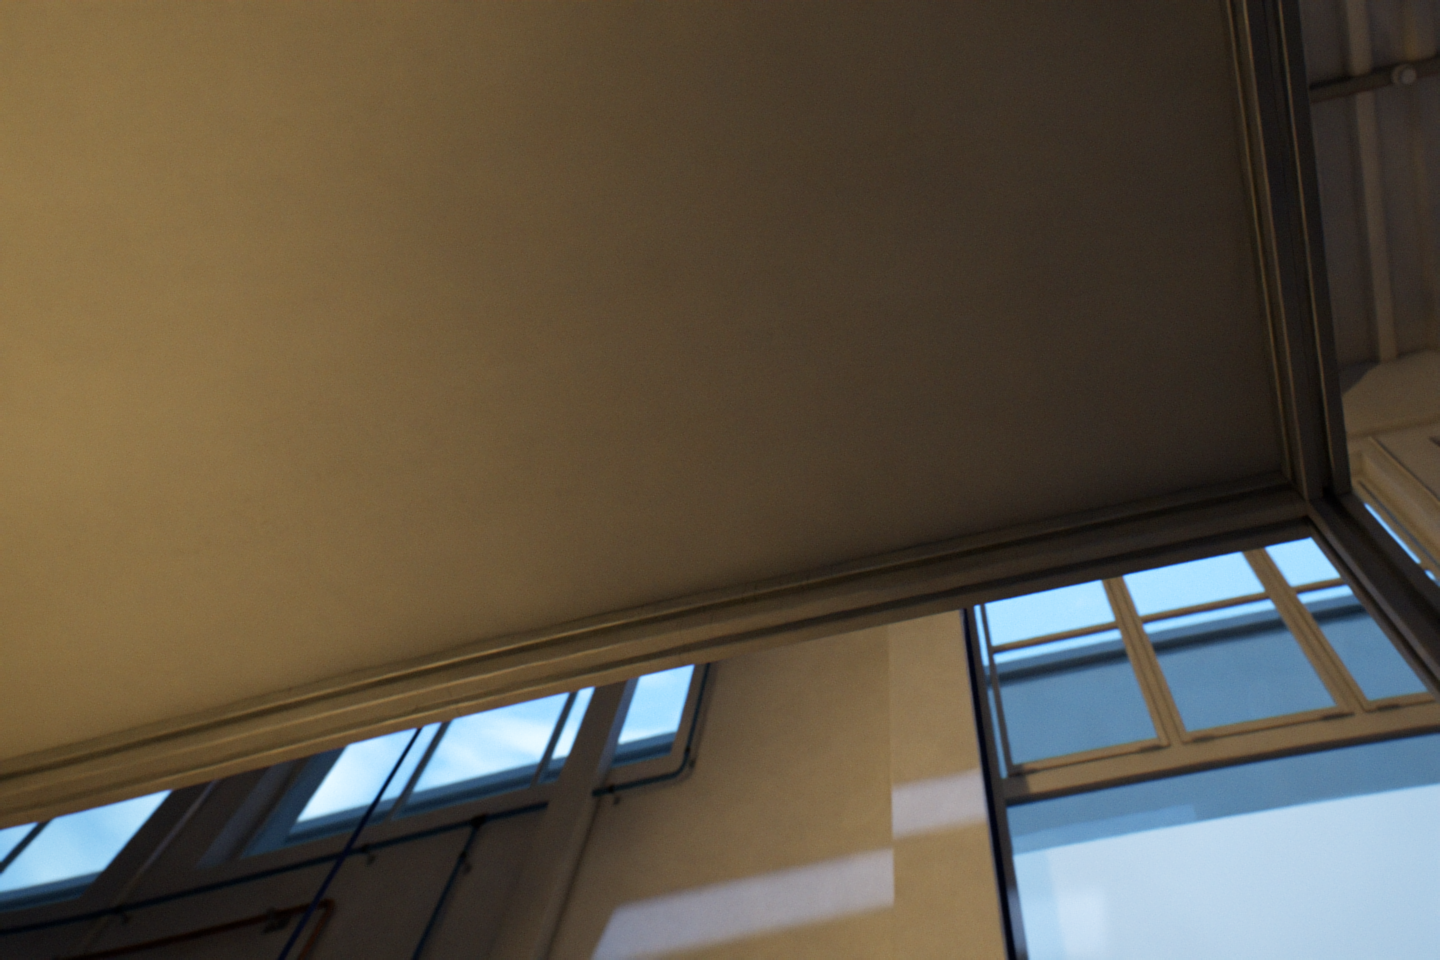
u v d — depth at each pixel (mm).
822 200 597
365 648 704
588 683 666
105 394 637
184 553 676
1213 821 2318
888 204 598
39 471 654
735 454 655
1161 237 605
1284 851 2216
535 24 562
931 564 665
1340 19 3466
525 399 641
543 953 2305
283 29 562
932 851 2197
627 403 642
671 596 692
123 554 676
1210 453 656
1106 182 594
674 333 625
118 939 2743
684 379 636
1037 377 637
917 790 2358
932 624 2906
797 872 2341
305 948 2493
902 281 614
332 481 660
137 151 585
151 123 580
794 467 658
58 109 577
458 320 622
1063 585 641
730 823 2524
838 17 561
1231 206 599
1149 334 627
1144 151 588
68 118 578
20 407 639
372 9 559
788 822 2479
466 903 2523
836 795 2518
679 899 2360
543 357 631
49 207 596
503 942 2308
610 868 2496
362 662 708
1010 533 665
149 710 718
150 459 653
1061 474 661
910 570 653
